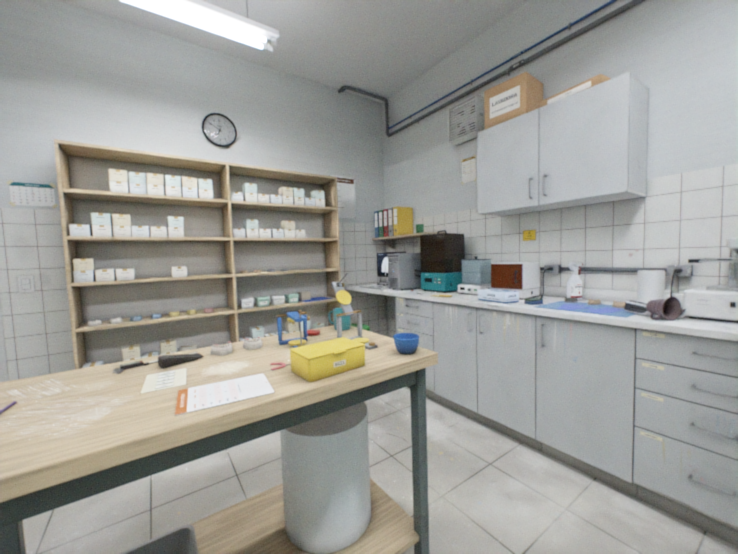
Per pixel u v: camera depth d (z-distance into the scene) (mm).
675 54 1675
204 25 1869
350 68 3029
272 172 2774
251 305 2703
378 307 3793
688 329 1264
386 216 3399
